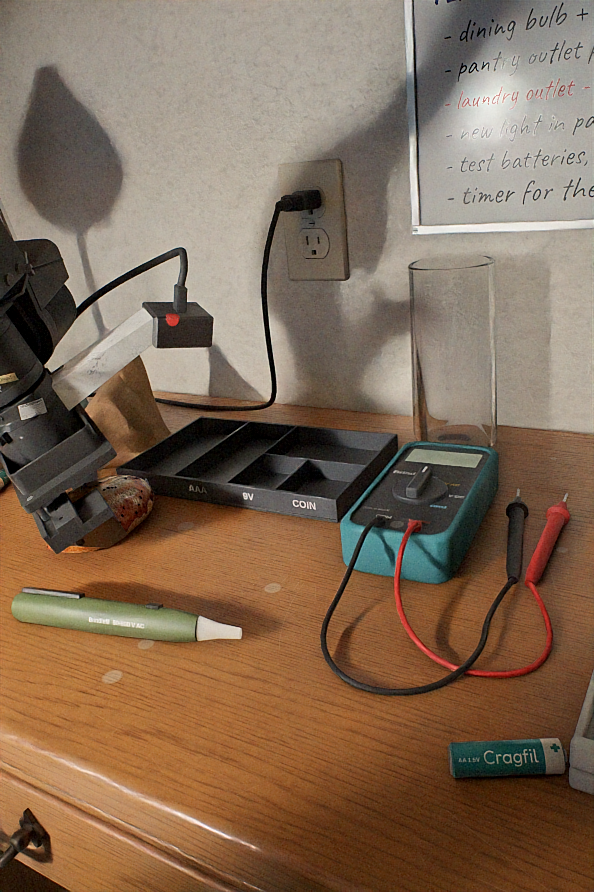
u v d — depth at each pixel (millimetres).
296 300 770
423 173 647
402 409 755
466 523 475
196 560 515
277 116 702
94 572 513
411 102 626
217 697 383
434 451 568
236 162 743
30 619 455
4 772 405
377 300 723
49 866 416
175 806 322
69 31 785
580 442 635
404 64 626
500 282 655
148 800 328
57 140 851
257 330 810
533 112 585
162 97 758
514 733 341
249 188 747
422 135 635
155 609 430
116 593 485
